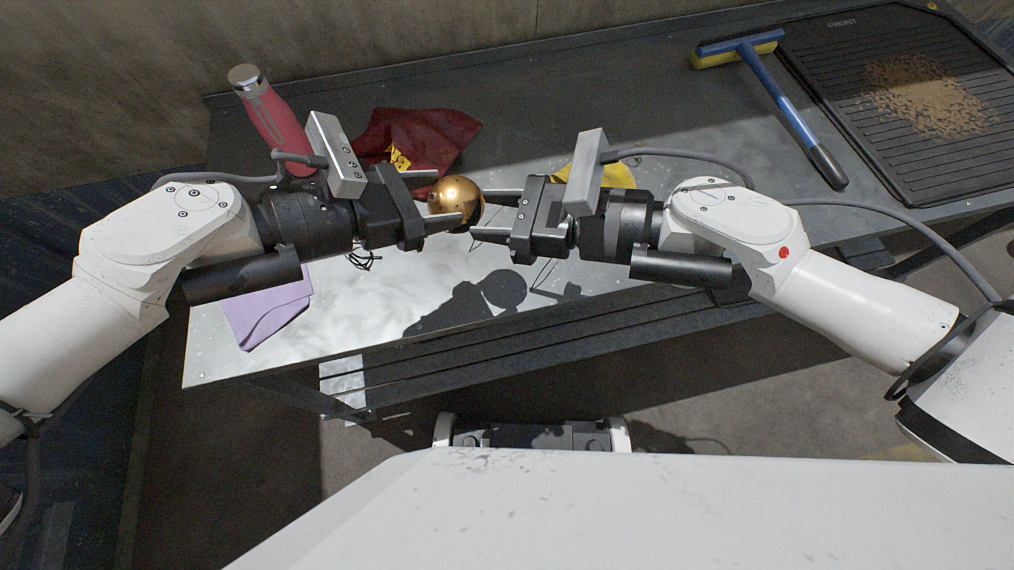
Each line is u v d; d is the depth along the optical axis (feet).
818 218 2.534
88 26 2.424
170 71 2.758
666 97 3.007
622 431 3.827
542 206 1.531
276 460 4.330
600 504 0.243
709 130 2.861
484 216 2.578
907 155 2.718
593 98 3.014
